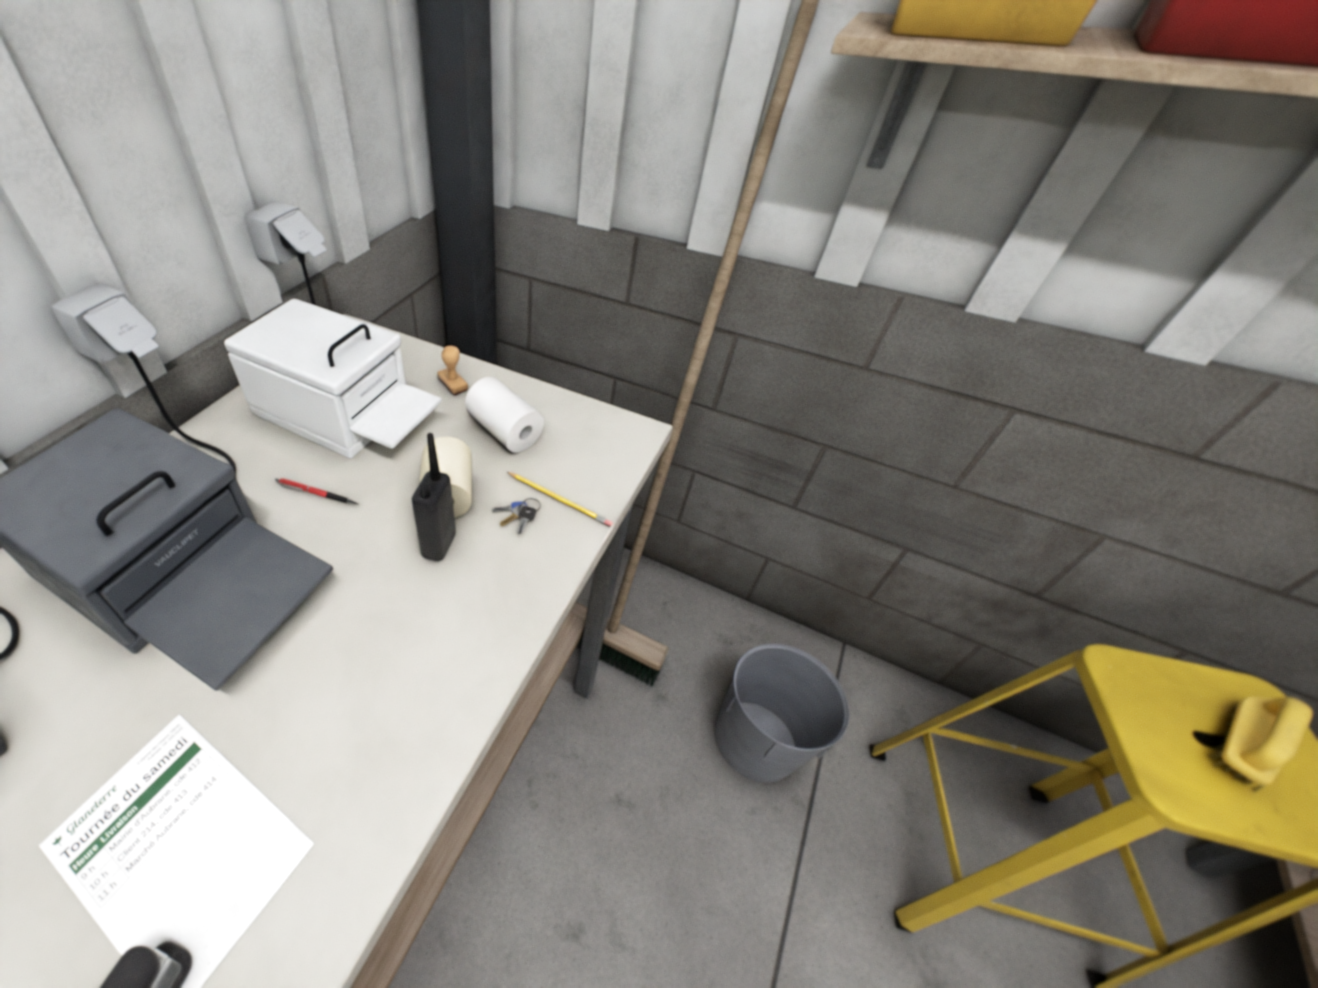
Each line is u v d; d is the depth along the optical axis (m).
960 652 1.494
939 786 1.221
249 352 0.874
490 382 0.926
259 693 0.653
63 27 0.696
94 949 0.499
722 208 1.142
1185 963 1.185
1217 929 0.960
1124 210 0.877
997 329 1.031
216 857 0.544
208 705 0.644
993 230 0.969
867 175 0.993
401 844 0.550
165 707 0.644
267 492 0.866
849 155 1.007
